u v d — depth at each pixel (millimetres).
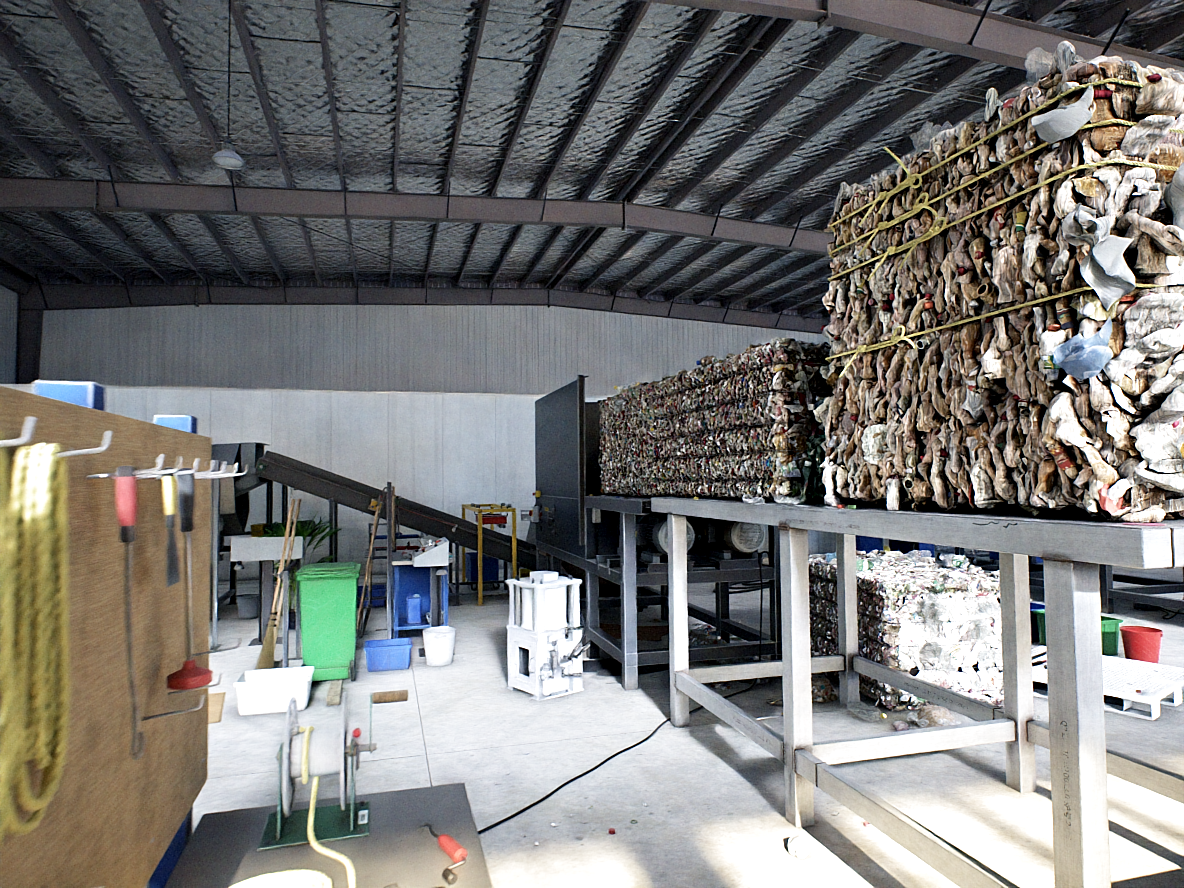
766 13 10859
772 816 3615
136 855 1272
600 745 4598
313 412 12889
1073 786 2093
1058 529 2139
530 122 15788
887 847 3303
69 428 997
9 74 12871
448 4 11633
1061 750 2130
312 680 6026
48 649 871
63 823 979
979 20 11437
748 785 3980
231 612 9401
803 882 3026
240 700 5249
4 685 692
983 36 11821
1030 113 2378
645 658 5826
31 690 859
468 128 15889
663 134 16724
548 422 8448
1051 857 3202
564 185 19374
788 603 3559
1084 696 2090
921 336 2873
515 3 11718
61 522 874
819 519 3306
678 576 4972
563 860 3220
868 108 15329
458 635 7875
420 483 13324
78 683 1027
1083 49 12371
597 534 6917
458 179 18587
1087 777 2081
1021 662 3880
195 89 13725
